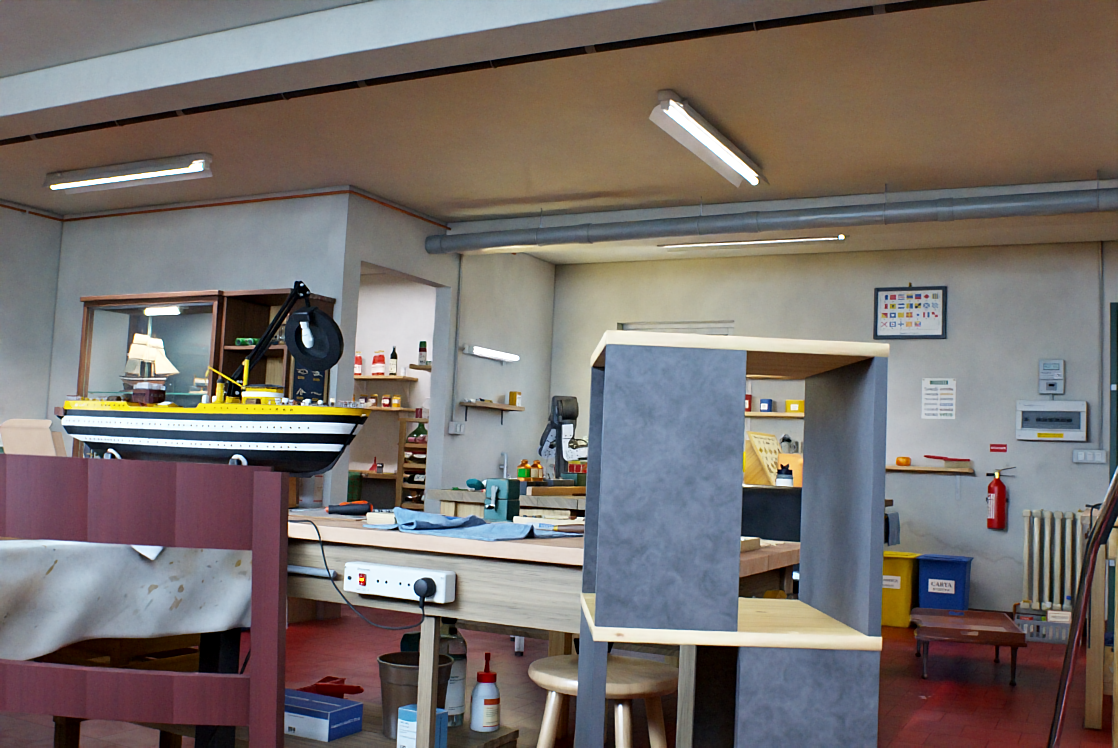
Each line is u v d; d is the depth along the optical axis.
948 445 6.881
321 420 2.344
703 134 4.674
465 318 7.172
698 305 7.748
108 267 6.934
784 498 2.721
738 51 3.861
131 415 2.585
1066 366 6.601
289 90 3.978
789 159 5.189
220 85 3.947
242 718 1.098
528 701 4.149
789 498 2.716
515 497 2.476
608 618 1.265
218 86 3.959
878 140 4.815
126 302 6.246
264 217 6.349
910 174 5.336
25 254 6.933
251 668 1.093
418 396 8.774
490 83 4.320
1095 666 4.023
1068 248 6.655
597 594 1.266
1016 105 4.256
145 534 1.080
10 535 1.088
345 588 2.018
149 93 4.064
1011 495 6.680
